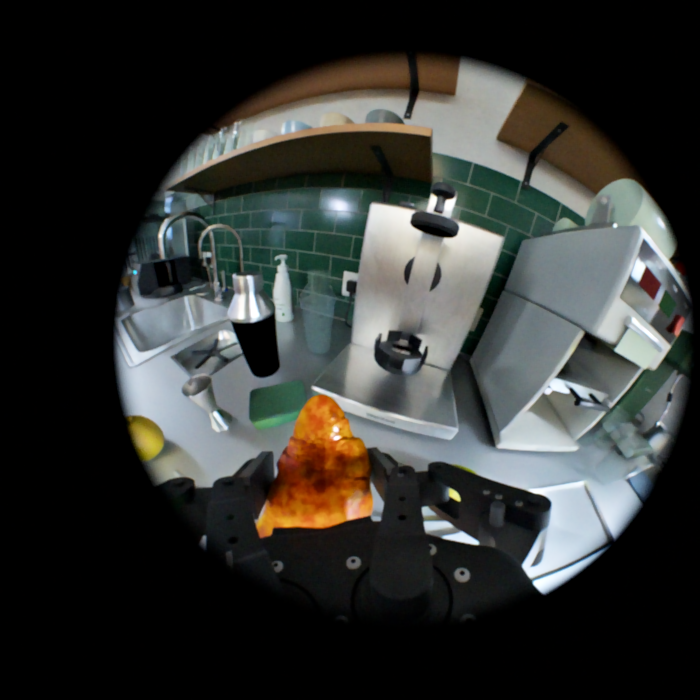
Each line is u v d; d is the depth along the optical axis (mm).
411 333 317
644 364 123
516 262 346
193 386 130
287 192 391
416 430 245
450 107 226
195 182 242
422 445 246
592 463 219
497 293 461
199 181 246
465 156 298
